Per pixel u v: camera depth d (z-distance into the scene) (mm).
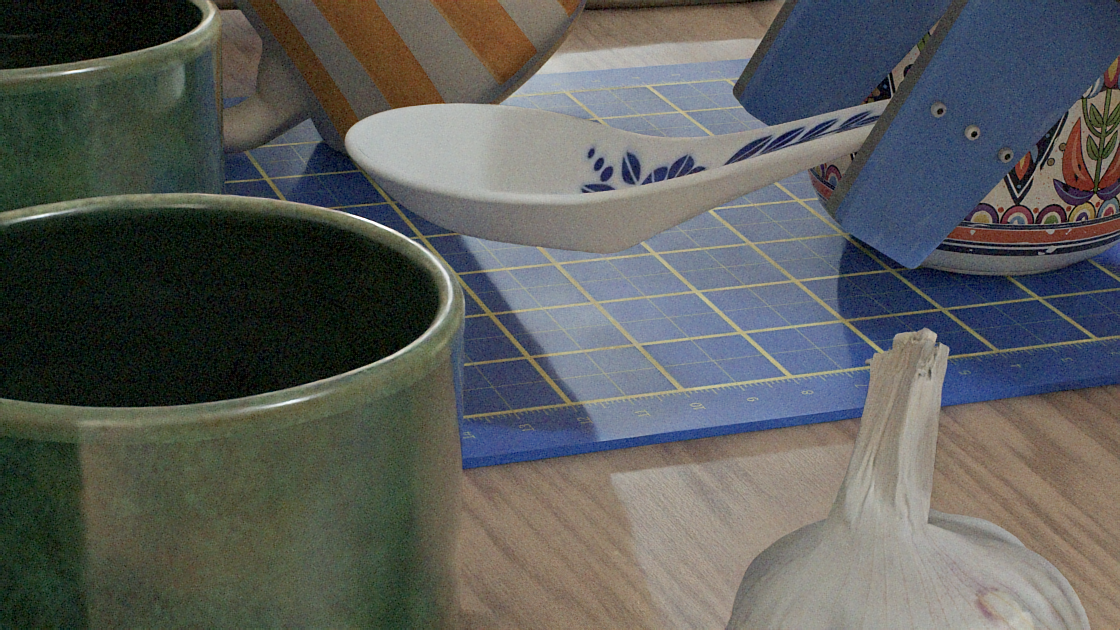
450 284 385
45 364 423
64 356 425
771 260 602
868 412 375
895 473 371
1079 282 596
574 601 448
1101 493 496
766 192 647
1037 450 513
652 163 505
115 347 428
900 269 599
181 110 494
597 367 539
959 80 441
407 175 491
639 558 464
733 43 783
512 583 453
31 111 471
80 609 346
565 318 564
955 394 532
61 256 419
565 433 507
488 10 622
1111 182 581
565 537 470
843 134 469
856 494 373
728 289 584
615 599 449
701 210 487
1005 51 441
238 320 428
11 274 414
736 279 590
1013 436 519
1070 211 579
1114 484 500
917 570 367
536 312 567
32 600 347
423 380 361
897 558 368
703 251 606
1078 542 476
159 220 422
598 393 526
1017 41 440
